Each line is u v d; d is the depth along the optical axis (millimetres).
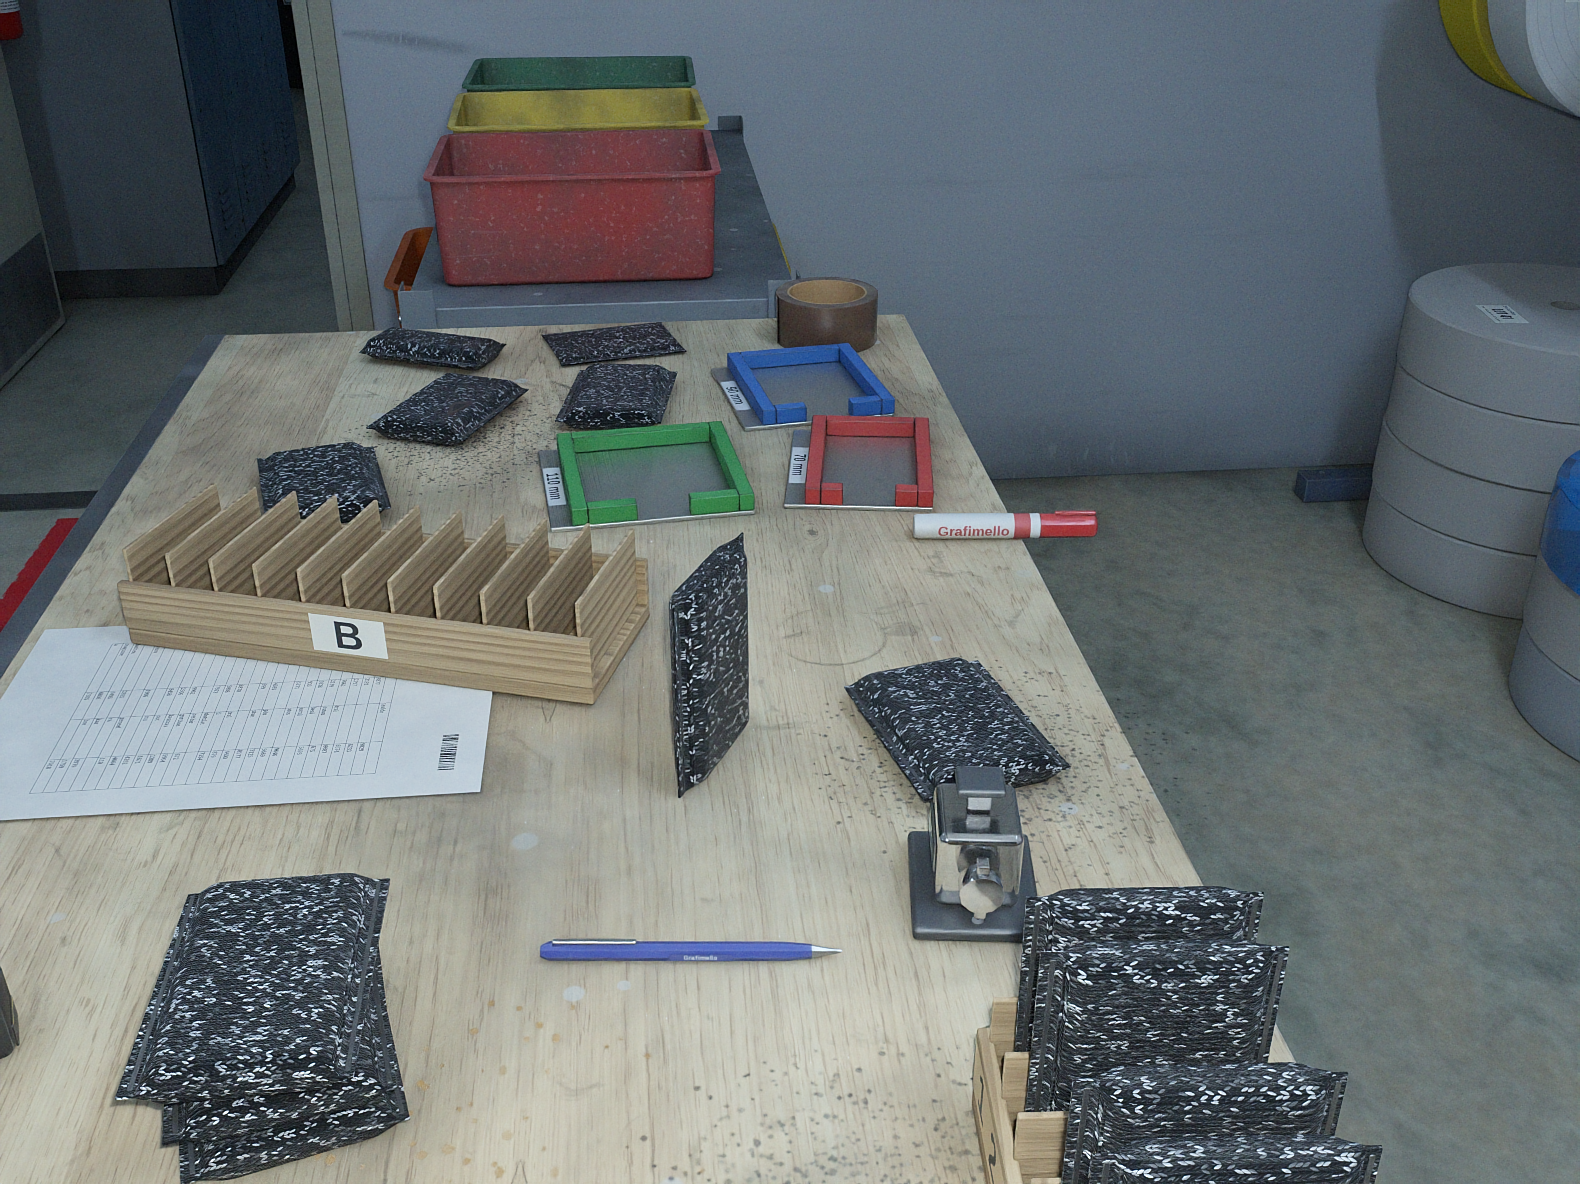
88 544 1120
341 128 2679
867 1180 624
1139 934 573
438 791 853
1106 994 546
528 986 721
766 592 1060
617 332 1516
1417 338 2637
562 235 1642
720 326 1550
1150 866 800
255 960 647
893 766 878
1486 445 2548
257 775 865
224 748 889
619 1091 665
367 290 2820
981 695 906
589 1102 659
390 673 953
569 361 1449
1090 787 861
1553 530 2272
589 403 1311
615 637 977
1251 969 546
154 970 730
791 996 716
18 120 3927
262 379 1415
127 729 905
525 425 1321
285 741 895
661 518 1153
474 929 756
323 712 922
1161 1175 466
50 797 846
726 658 851
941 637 1007
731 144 2268
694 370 1439
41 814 833
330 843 815
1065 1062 566
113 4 3822
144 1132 644
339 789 854
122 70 3897
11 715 918
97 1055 682
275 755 883
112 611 1033
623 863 801
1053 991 557
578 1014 705
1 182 3615
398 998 714
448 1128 647
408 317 1596
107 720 914
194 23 3985
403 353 1442
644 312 1623
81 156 3985
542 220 1631
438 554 986
